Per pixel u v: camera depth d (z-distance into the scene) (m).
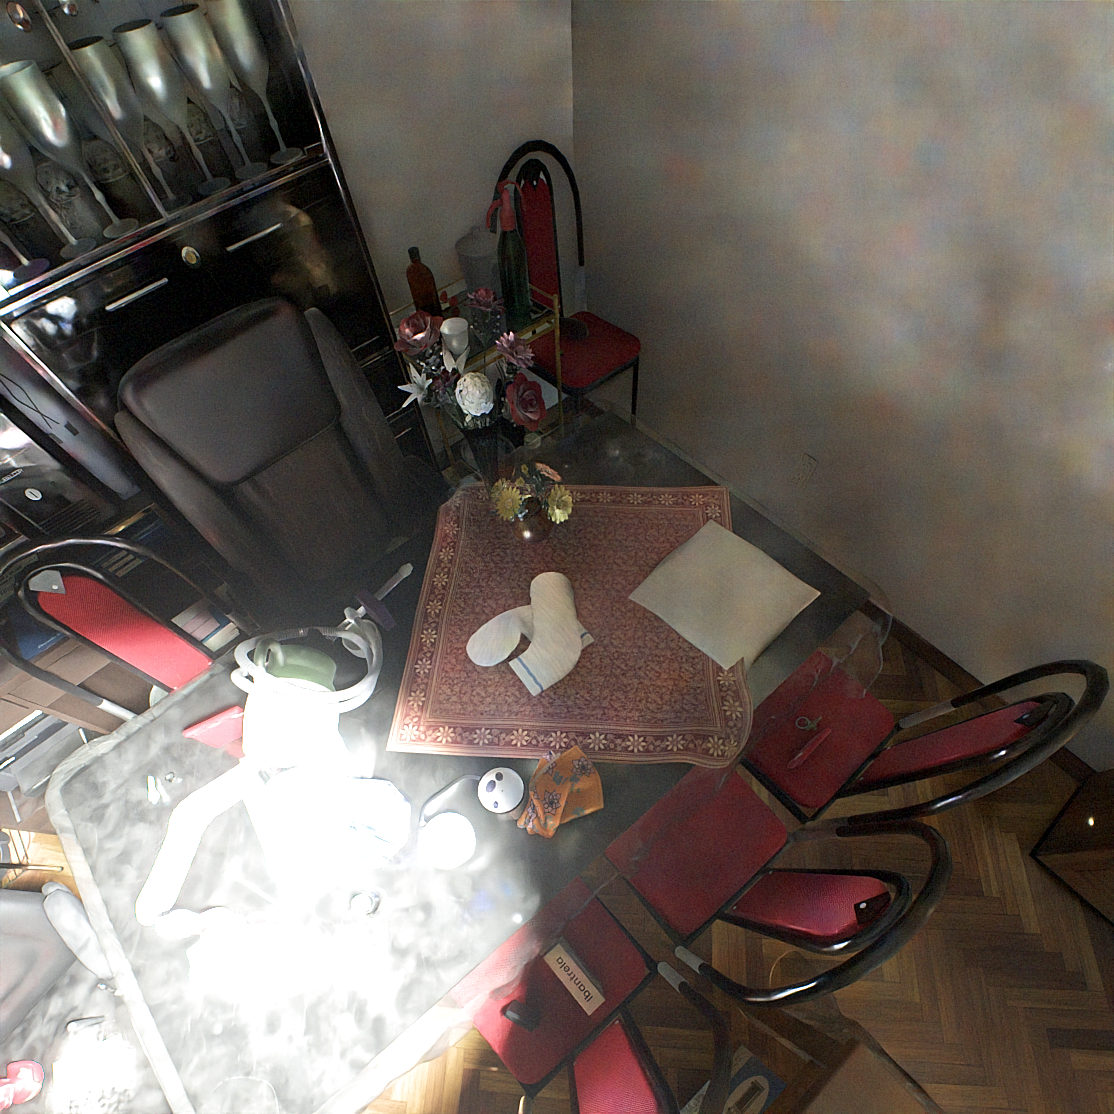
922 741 0.924
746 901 0.926
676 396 1.797
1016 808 1.476
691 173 1.241
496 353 1.804
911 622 1.639
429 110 1.157
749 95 1.040
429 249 1.394
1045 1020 1.259
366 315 1.095
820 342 1.284
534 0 1.127
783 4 0.903
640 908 1.441
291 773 0.637
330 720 0.785
